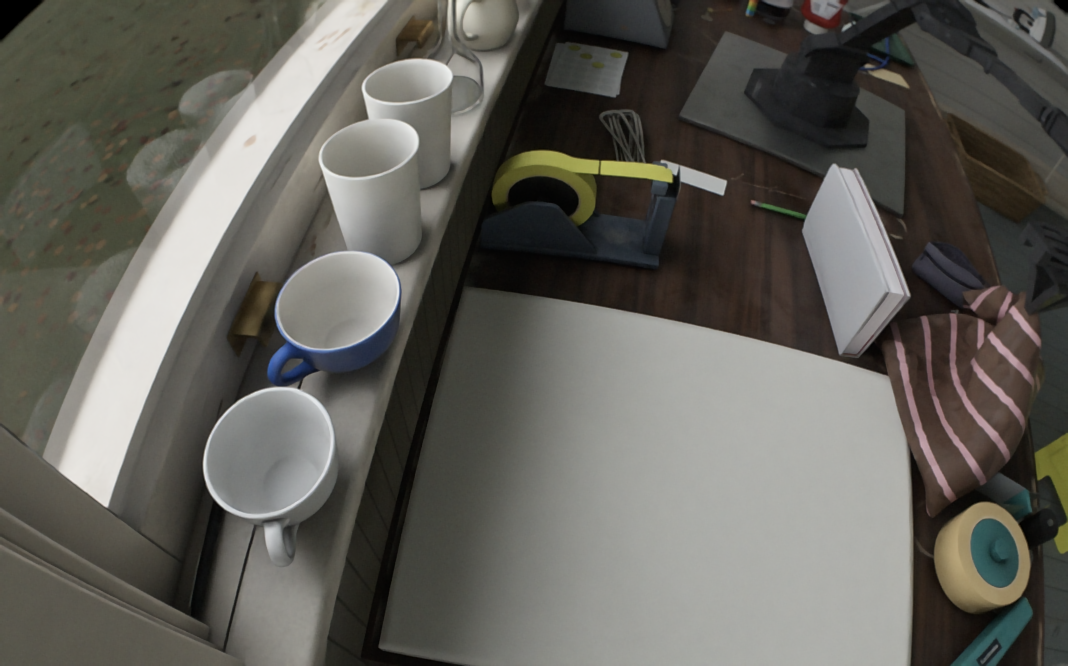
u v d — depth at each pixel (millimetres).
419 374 906
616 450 668
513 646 614
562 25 895
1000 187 1736
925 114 924
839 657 629
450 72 449
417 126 465
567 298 732
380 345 451
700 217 780
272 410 436
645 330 706
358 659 863
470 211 977
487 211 744
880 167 835
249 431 440
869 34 621
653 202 675
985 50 434
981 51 427
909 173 856
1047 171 1822
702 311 740
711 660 621
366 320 496
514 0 555
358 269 465
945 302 783
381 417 502
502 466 656
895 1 512
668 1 854
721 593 638
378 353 459
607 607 628
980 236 835
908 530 669
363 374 493
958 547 628
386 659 621
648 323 709
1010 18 1059
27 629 197
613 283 741
